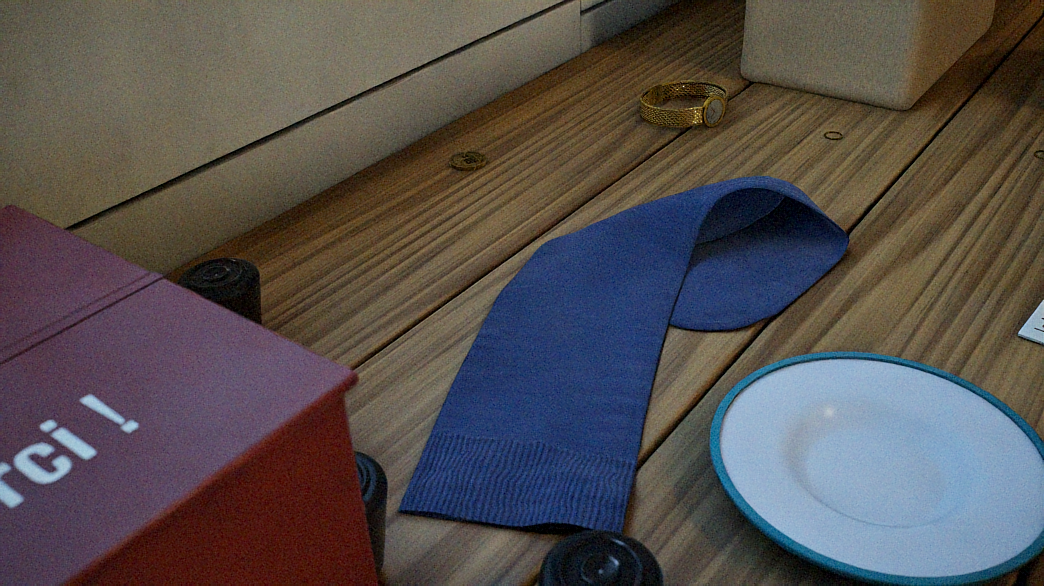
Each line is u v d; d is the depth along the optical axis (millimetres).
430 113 668
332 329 474
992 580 313
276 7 536
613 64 766
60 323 263
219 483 212
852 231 533
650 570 291
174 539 210
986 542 327
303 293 502
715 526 357
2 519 202
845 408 393
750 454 368
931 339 447
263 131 555
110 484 210
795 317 466
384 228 557
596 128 663
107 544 195
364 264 524
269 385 236
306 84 570
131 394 236
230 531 224
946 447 373
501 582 339
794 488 353
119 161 486
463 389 426
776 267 500
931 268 497
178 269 528
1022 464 357
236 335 255
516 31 719
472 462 384
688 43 800
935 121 650
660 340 452
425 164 626
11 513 203
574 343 452
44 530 199
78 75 455
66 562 191
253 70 536
